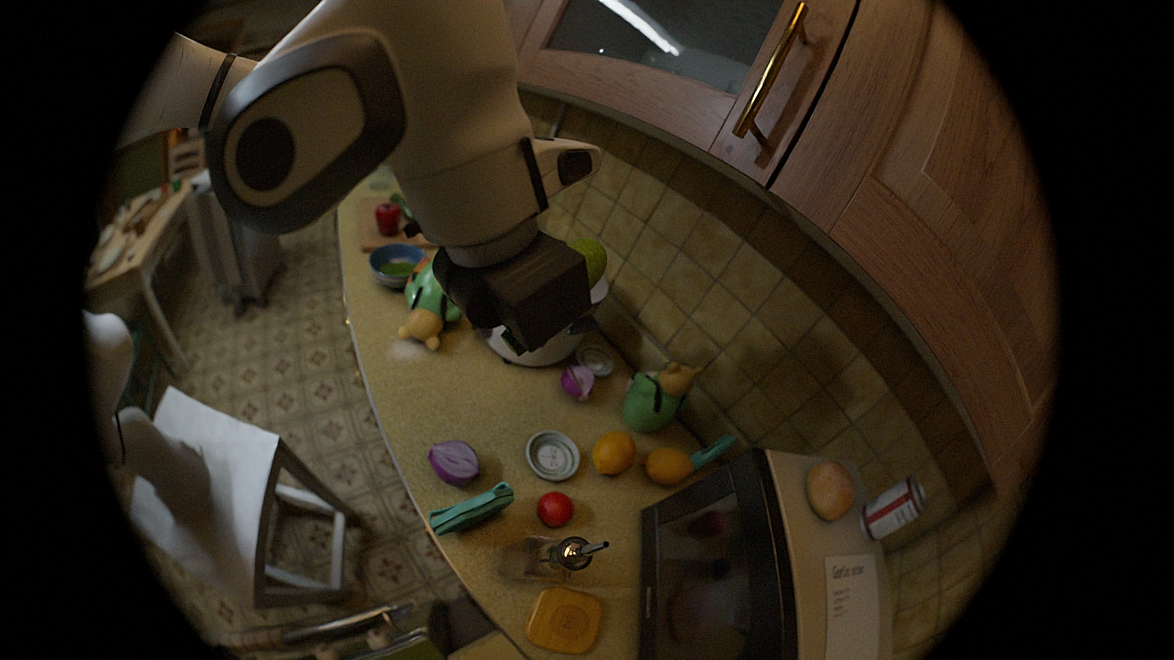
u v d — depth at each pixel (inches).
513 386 23.10
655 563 13.78
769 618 5.73
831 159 6.71
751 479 11.02
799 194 8.00
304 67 1.99
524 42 15.68
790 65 6.35
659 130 12.05
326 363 48.89
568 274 6.99
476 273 7.26
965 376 3.74
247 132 2.00
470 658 7.79
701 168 21.94
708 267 23.68
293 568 20.02
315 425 39.36
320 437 38.46
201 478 7.52
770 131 8.02
